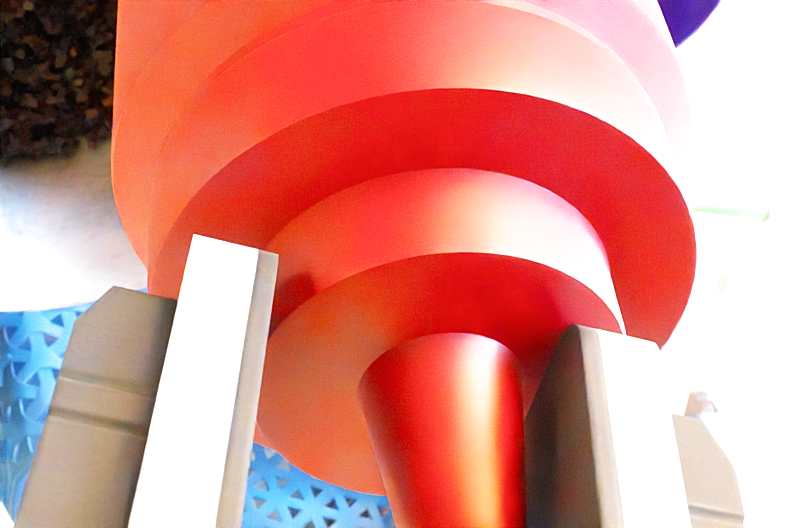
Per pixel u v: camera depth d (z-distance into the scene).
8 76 0.586
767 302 3.095
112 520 0.096
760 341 3.227
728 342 3.172
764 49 0.826
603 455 0.108
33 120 0.609
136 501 0.092
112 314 0.112
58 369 0.695
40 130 0.631
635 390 0.115
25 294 0.600
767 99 2.515
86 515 0.096
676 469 0.108
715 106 0.851
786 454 3.803
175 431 0.098
